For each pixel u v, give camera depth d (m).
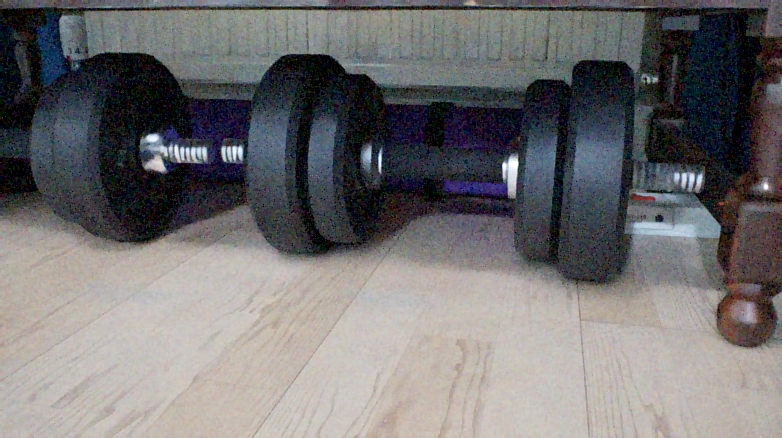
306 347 0.469
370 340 0.480
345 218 0.591
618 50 0.947
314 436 0.368
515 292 0.567
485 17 0.980
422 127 0.824
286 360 0.451
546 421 0.383
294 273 0.607
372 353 0.461
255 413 0.389
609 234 0.508
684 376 0.432
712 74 0.884
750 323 0.457
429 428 0.376
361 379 0.428
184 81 1.116
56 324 0.500
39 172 0.623
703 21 0.873
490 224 0.758
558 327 0.502
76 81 0.609
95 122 0.593
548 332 0.494
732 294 0.468
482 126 0.811
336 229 0.600
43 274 0.599
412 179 0.841
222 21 1.069
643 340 0.482
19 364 0.441
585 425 0.379
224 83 1.103
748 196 0.442
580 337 0.486
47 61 1.187
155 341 0.476
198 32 1.084
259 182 0.570
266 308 0.532
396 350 0.466
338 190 0.573
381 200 0.696
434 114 0.826
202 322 0.507
